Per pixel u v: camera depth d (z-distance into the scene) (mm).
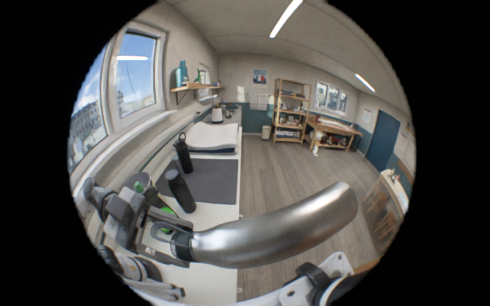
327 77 2225
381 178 741
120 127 348
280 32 870
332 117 2944
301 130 3203
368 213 860
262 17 554
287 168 2140
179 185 349
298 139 3058
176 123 963
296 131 3324
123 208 68
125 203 75
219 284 180
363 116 2302
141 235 88
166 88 716
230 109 2423
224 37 1174
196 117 1503
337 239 787
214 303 96
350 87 2177
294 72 2338
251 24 753
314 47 1009
